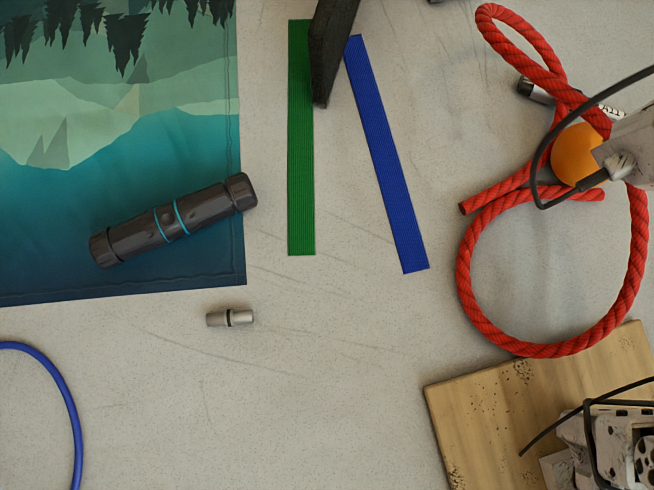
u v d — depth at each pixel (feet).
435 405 1.066
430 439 1.080
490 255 1.171
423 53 1.290
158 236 1.099
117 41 1.297
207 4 1.321
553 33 1.308
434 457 1.072
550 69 1.182
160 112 1.248
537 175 1.216
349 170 1.216
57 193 1.201
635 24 1.320
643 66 1.289
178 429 1.083
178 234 1.116
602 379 1.076
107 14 1.317
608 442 0.751
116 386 1.102
